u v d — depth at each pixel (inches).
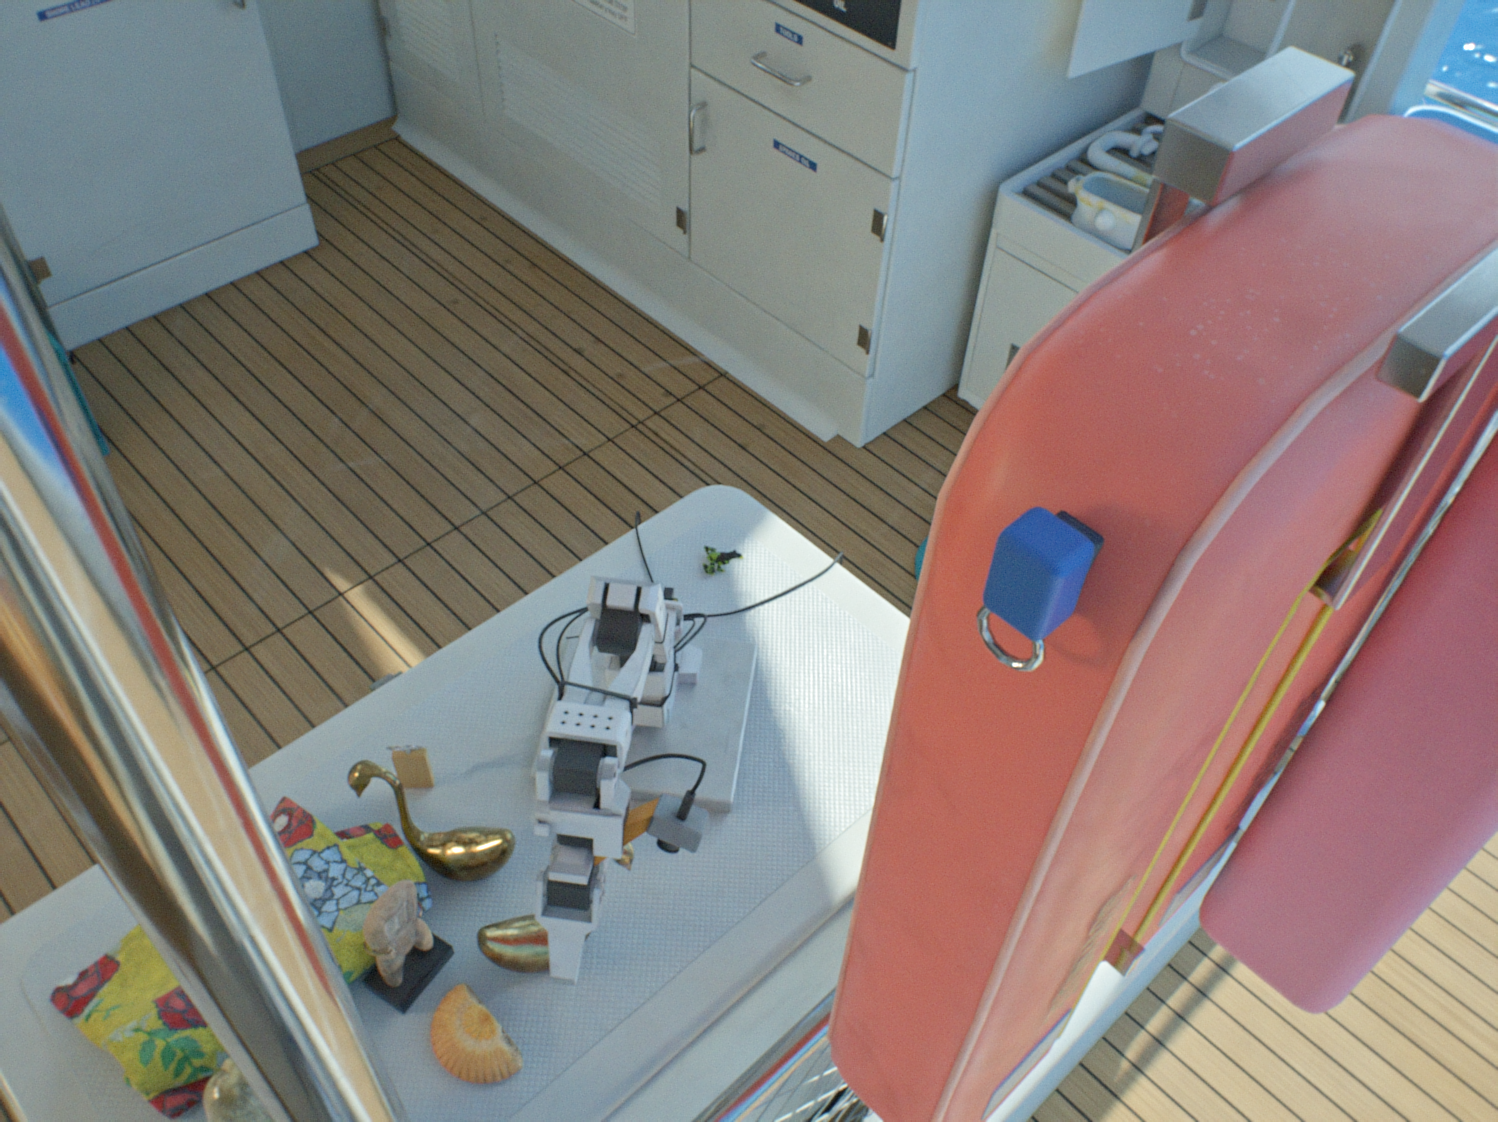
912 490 90.38
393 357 98.06
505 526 86.76
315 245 107.12
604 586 37.44
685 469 91.01
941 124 76.75
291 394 94.87
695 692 47.07
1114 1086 73.00
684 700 46.81
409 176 114.70
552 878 33.93
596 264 106.28
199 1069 36.81
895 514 88.76
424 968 39.94
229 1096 32.00
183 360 97.00
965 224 85.35
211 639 79.58
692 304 99.41
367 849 42.11
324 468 89.86
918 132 75.56
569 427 93.51
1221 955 78.50
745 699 46.93
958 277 88.77
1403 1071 74.13
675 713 46.42
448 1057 38.22
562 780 33.03
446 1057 38.24
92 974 39.66
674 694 46.65
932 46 71.77
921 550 85.69
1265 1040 75.07
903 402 93.63
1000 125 81.40
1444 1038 75.51
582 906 34.20
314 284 103.77
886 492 90.16
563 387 96.42
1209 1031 75.31
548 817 33.62
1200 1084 73.24
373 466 90.15
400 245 107.72
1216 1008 76.26
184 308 101.16
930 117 75.55
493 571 84.06
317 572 83.49
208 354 97.56
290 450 90.94
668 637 41.23
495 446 91.92
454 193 113.14
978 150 81.27
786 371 94.69
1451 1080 73.88
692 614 47.34
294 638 79.85
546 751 33.34
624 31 88.61
